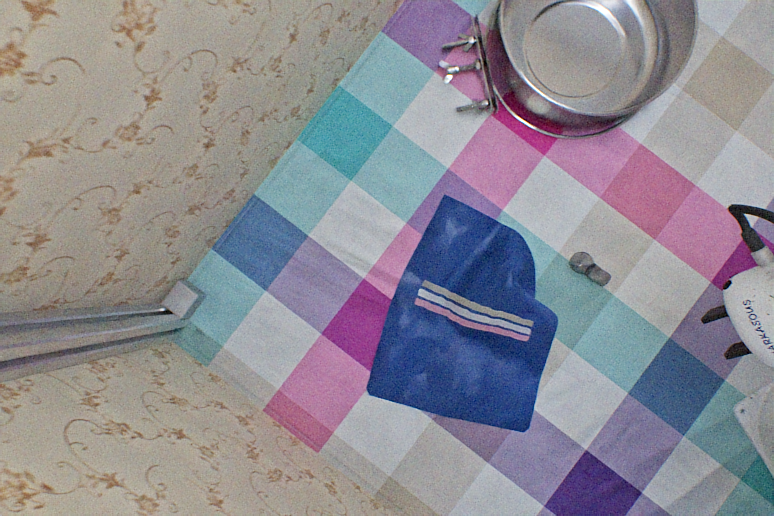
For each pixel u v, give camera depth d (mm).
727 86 602
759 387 591
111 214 370
